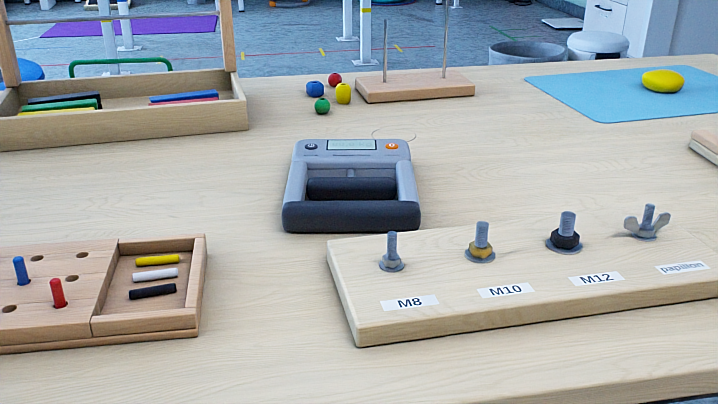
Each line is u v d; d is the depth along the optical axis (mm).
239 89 859
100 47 4376
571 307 477
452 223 615
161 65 3963
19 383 424
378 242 544
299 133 827
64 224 616
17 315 454
